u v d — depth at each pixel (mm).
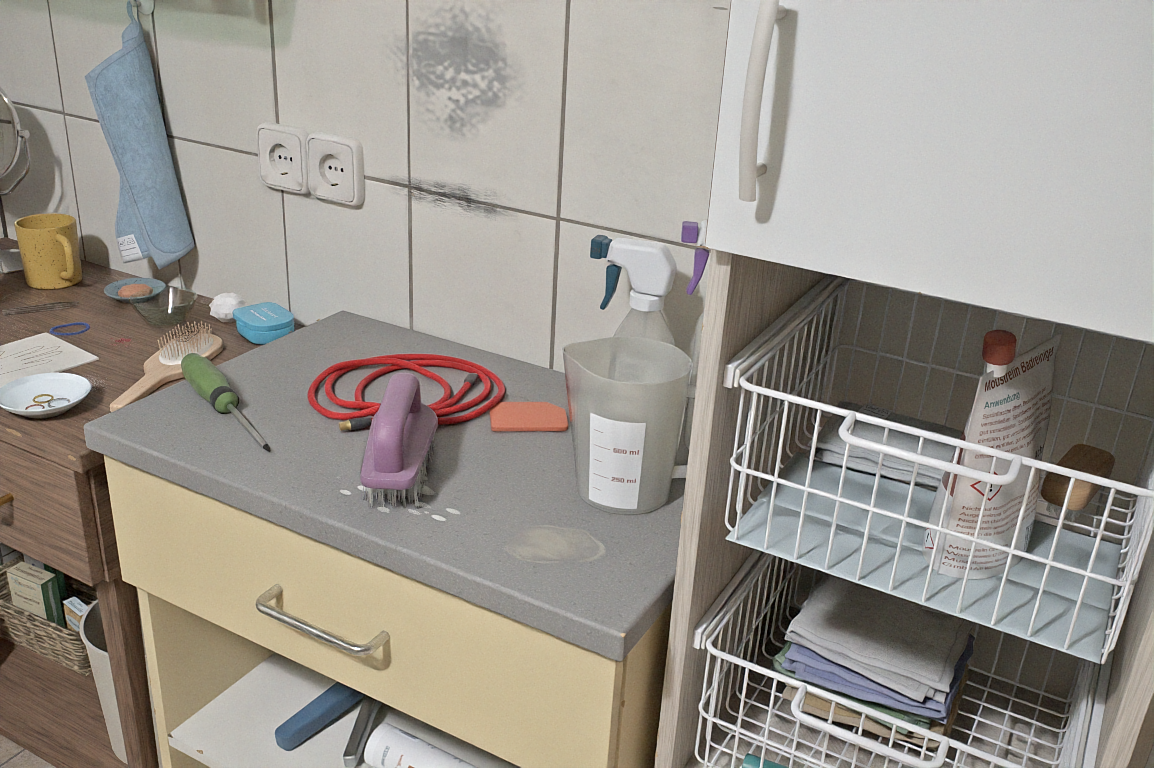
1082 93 594
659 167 1115
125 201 1447
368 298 1377
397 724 1304
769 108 683
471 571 888
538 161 1183
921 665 989
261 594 1018
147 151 1408
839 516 880
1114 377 961
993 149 626
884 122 651
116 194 1546
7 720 1563
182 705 1279
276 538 1009
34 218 1524
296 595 1024
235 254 1468
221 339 1360
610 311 1205
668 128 1095
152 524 1101
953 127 633
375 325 1350
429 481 1015
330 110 1301
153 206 1432
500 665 919
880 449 719
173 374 1265
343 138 1297
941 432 999
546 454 1074
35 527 1196
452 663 949
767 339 850
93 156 1541
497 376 1216
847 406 1032
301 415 1121
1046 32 592
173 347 1307
